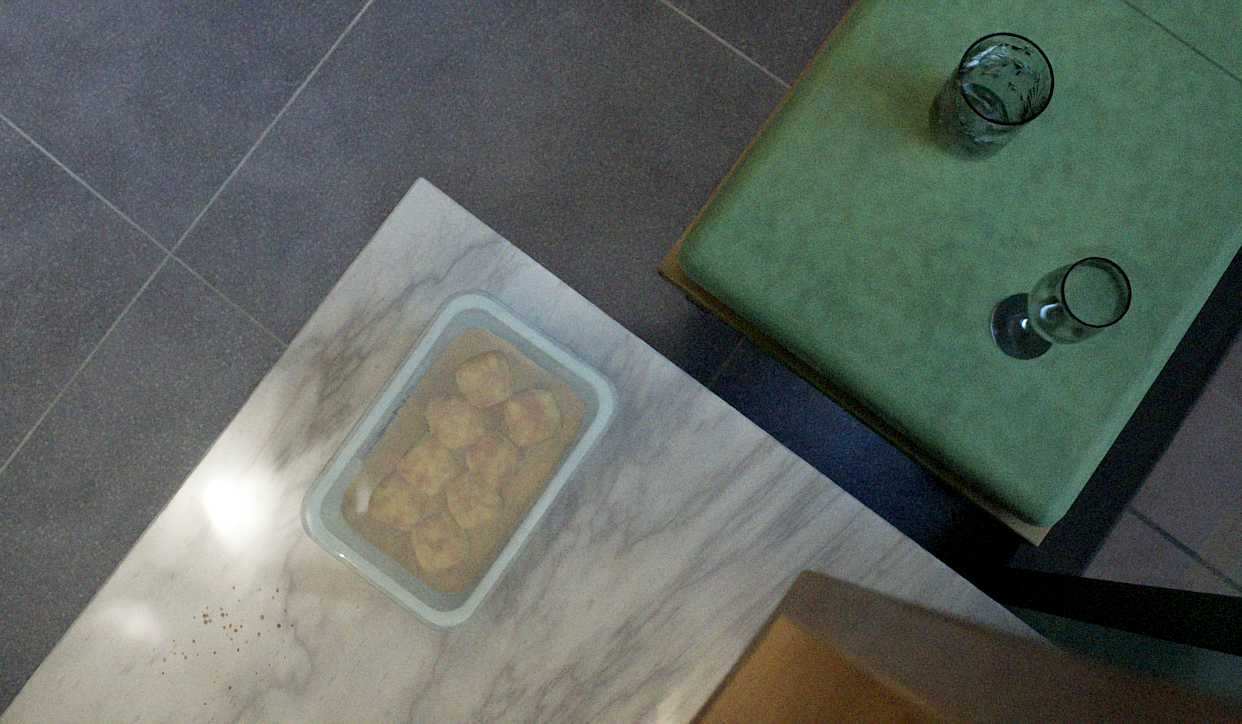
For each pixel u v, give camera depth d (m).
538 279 0.937
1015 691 0.212
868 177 1.351
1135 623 1.085
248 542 0.918
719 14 1.854
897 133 1.357
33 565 1.785
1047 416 1.288
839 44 1.384
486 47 1.874
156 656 0.908
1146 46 1.352
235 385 1.810
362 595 0.904
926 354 1.311
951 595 0.870
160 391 1.817
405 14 1.894
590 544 0.898
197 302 1.838
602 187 1.820
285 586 0.910
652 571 0.891
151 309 1.841
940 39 1.373
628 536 0.897
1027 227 1.327
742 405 1.746
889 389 1.308
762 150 1.369
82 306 1.851
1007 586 1.497
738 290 1.343
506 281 0.939
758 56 1.838
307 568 0.911
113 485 1.797
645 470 0.905
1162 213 1.317
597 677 0.880
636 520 0.899
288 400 0.935
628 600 0.888
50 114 1.912
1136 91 1.344
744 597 0.882
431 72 1.874
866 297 1.327
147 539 0.924
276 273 1.836
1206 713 0.148
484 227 0.948
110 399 1.821
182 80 1.904
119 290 1.851
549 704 0.879
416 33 1.887
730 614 0.881
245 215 1.856
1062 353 1.299
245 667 0.901
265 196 1.859
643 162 1.822
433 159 1.849
